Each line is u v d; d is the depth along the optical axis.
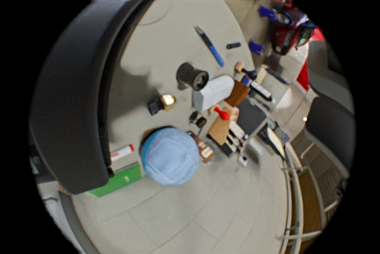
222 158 0.671
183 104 0.214
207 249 0.180
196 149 0.199
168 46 0.089
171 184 0.167
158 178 0.156
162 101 0.140
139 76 0.098
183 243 0.192
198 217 0.312
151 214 0.256
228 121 0.438
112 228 0.126
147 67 0.096
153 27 0.054
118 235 0.116
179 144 0.170
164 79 0.130
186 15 0.056
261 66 3.244
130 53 0.066
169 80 0.138
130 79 0.091
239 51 0.181
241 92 0.286
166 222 0.252
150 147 0.163
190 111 0.259
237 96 0.294
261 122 0.472
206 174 0.516
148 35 0.060
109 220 0.145
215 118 0.479
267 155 1.091
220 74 0.218
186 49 0.108
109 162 0.070
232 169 0.626
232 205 0.405
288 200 0.534
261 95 0.456
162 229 0.222
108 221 0.139
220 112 0.307
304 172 0.648
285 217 0.338
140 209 0.252
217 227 0.286
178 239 0.204
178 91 0.172
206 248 0.185
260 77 4.760
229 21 0.084
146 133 0.192
